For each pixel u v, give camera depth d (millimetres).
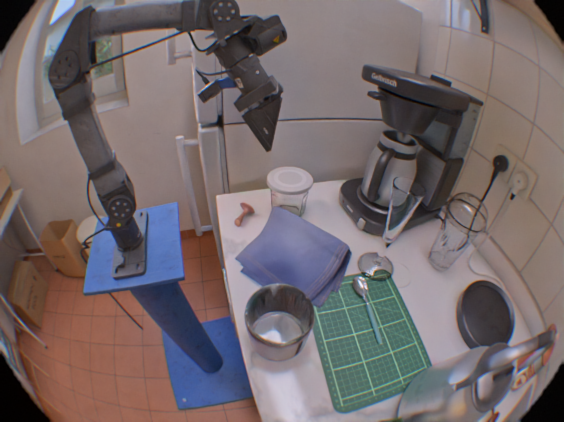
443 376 179
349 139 654
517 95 292
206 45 407
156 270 396
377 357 298
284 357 276
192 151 1301
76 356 779
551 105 188
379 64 530
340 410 234
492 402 90
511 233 377
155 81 996
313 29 442
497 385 104
